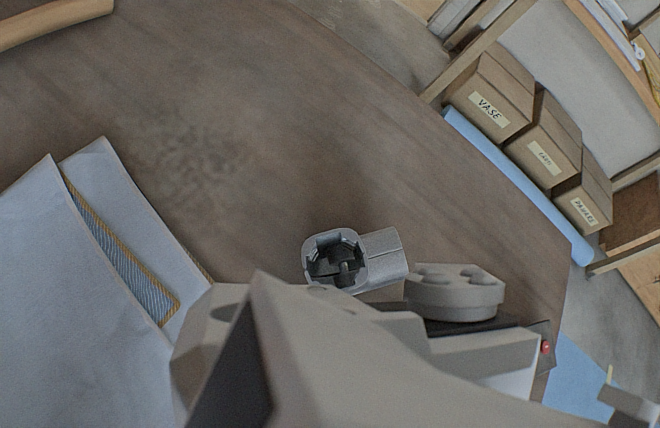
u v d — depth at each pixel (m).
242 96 0.289
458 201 0.342
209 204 0.249
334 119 0.317
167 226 0.229
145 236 0.219
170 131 0.255
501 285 0.076
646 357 1.763
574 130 1.622
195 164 0.255
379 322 0.063
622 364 1.608
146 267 0.213
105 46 0.255
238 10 0.321
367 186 0.306
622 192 1.837
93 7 0.240
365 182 0.306
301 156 0.291
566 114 1.644
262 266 0.249
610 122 1.633
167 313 0.207
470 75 1.436
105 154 0.219
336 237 0.231
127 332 0.192
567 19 1.401
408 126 0.350
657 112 0.932
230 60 0.297
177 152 0.252
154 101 0.258
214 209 0.249
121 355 0.186
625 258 1.463
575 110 1.712
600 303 1.661
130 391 0.182
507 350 0.063
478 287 0.073
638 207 1.654
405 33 1.709
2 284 0.166
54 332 0.173
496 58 1.502
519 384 0.060
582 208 1.623
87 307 0.187
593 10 0.891
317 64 0.333
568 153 1.500
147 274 0.210
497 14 1.577
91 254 0.198
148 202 0.229
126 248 0.210
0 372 0.145
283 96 0.305
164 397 0.190
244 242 0.250
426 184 0.333
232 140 0.272
